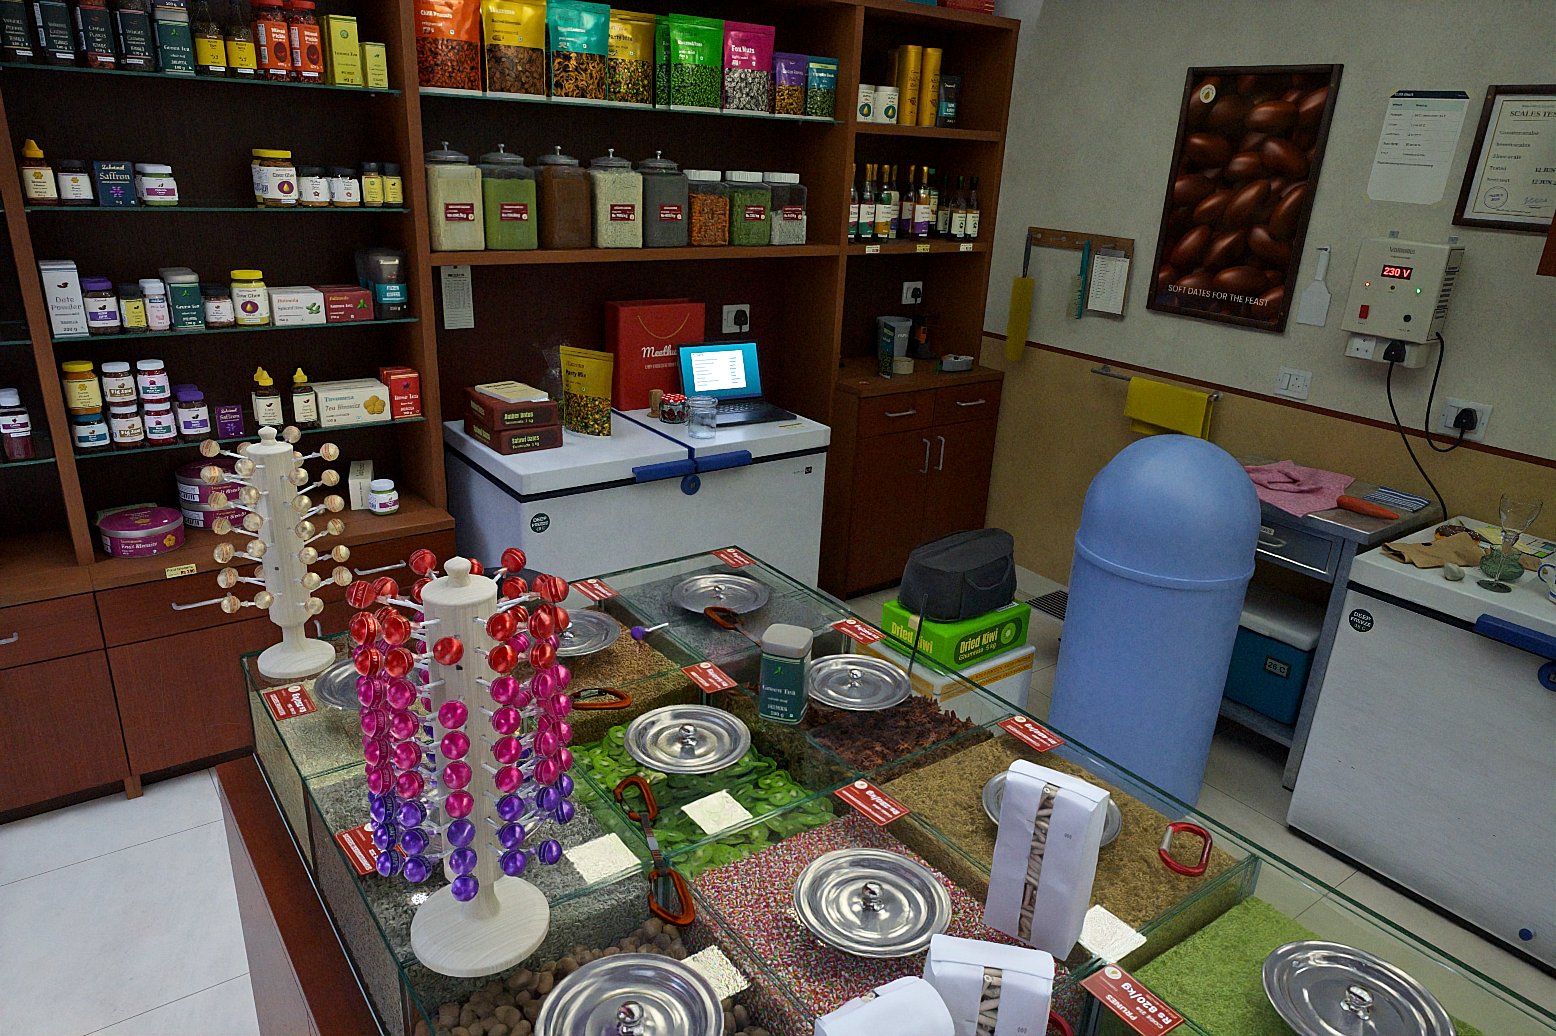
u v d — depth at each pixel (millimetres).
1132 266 3714
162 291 2571
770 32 3391
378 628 957
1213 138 3382
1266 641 3125
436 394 3017
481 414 3064
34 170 2339
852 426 3885
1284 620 3129
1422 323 2890
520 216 3040
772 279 3992
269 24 2524
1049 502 4207
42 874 2487
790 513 3531
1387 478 3140
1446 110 2848
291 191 2666
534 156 3289
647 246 3340
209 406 2956
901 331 4275
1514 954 2484
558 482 2950
